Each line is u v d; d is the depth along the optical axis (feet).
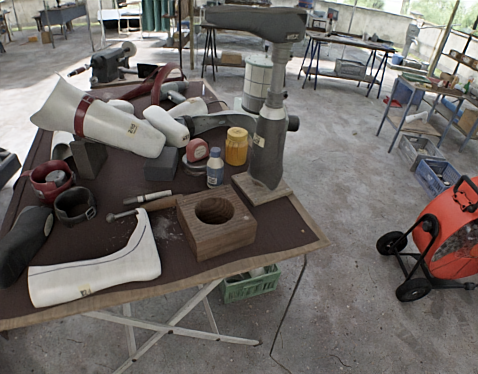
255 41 21.147
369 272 5.445
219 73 14.038
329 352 4.192
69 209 2.337
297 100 11.988
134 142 2.478
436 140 10.513
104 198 2.483
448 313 4.763
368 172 8.190
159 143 2.570
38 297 1.510
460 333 4.446
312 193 7.216
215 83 12.826
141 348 2.969
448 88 7.621
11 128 8.740
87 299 1.738
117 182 2.668
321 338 4.370
